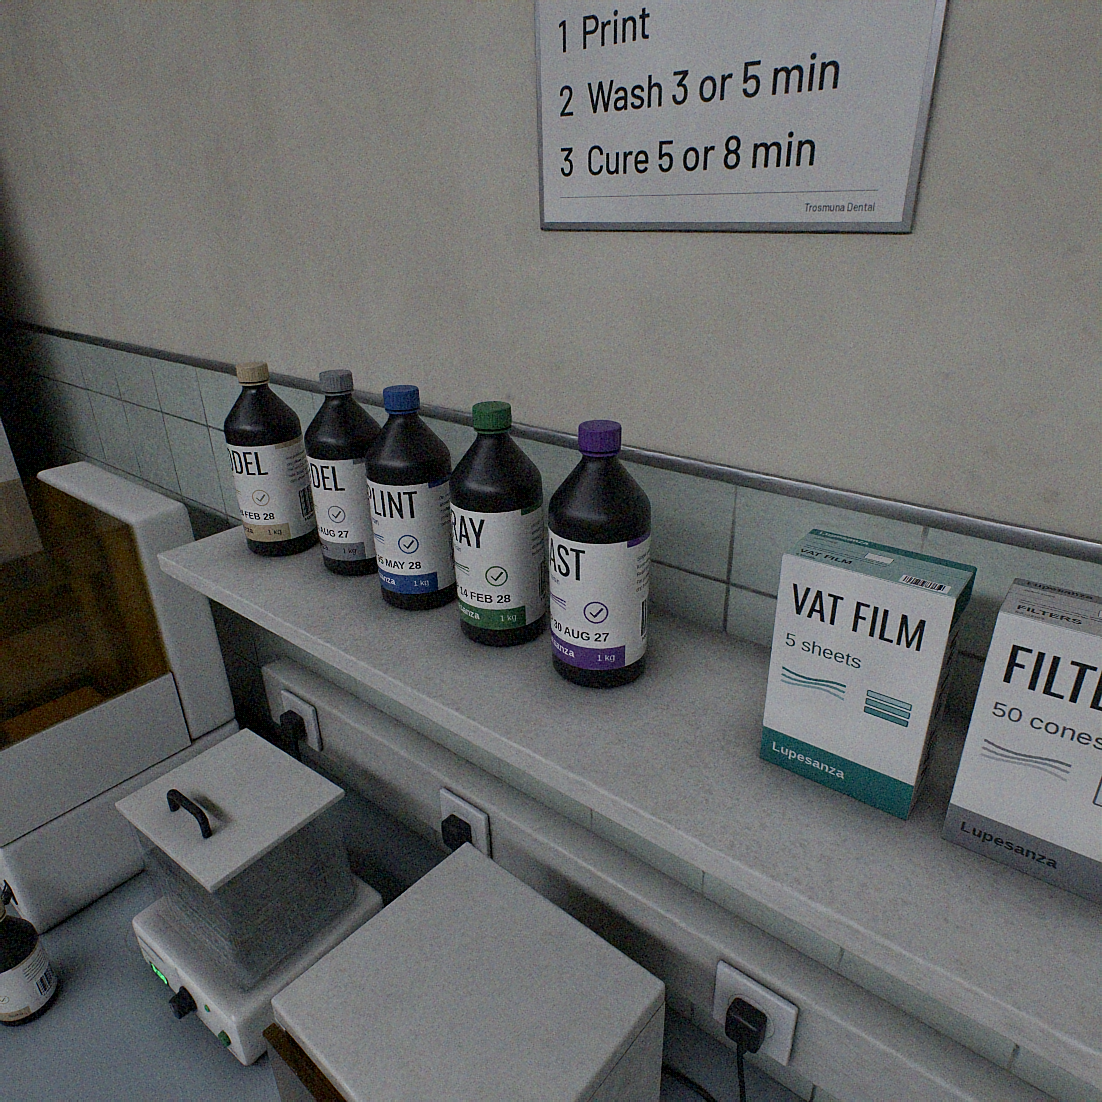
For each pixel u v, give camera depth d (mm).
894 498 562
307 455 776
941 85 460
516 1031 644
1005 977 386
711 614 700
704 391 631
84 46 1056
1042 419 486
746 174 546
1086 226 440
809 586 470
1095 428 470
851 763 494
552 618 621
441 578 737
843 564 457
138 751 1095
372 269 837
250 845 841
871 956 416
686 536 688
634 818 502
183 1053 905
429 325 810
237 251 989
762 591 657
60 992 979
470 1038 639
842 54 483
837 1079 735
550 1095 597
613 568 572
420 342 828
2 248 1494
